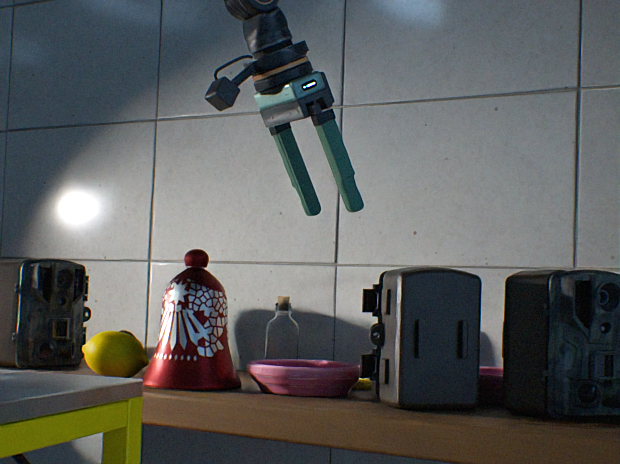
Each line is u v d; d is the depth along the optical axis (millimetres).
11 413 705
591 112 1107
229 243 1346
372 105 1251
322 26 1294
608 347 900
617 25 1099
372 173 1242
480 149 1171
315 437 904
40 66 1551
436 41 1210
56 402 761
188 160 1391
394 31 1240
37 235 1529
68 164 1507
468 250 1171
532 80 1144
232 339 1332
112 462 875
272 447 1289
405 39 1231
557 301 895
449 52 1200
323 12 1294
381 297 1016
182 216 1390
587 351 892
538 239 1129
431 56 1212
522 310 915
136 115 1445
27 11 1574
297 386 1005
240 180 1343
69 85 1517
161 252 1405
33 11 1567
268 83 1010
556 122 1127
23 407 719
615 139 1092
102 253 1460
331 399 996
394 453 863
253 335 1315
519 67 1153
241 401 952
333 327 1256
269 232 1314
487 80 1173
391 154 1230
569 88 1124
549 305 897
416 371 919
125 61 1463
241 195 1341
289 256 1295
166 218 1404
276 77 1006
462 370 931
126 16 1468
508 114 1157
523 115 1147
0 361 1218
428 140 1206
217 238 1356
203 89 1386
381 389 949
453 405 928
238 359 1325
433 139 1203
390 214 1225
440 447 842
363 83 1257
